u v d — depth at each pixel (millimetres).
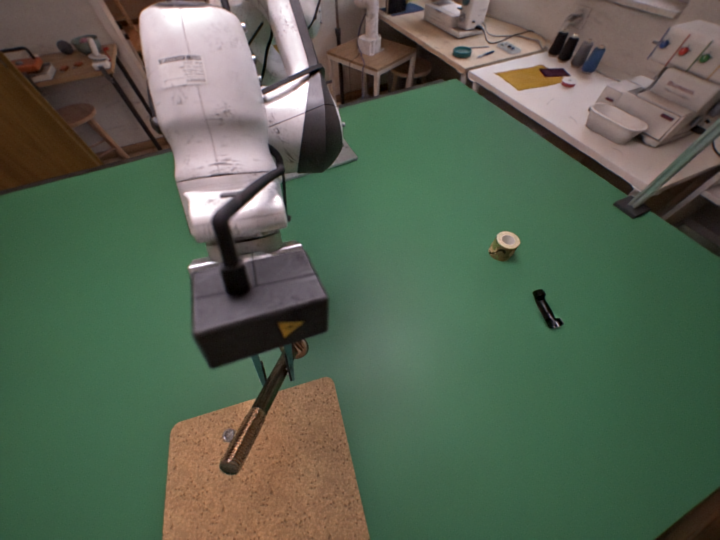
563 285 618
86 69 1613
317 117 298
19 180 1538
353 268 659
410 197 788
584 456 445
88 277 666
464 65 1454
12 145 1414
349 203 781
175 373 535
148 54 201
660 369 515
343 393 507
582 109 1184
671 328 557
